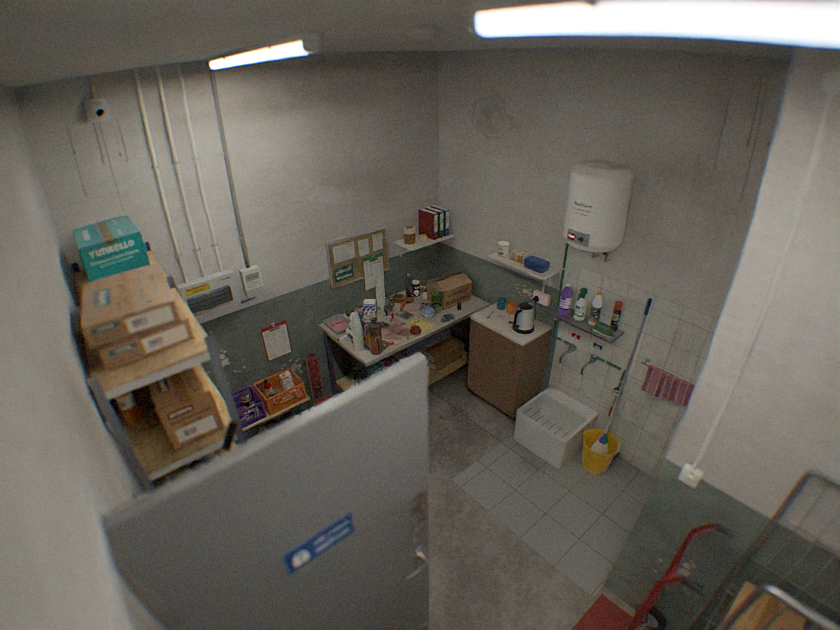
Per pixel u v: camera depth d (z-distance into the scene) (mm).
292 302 3592
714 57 2059
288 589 1311
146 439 1873
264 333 3505
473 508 3159
